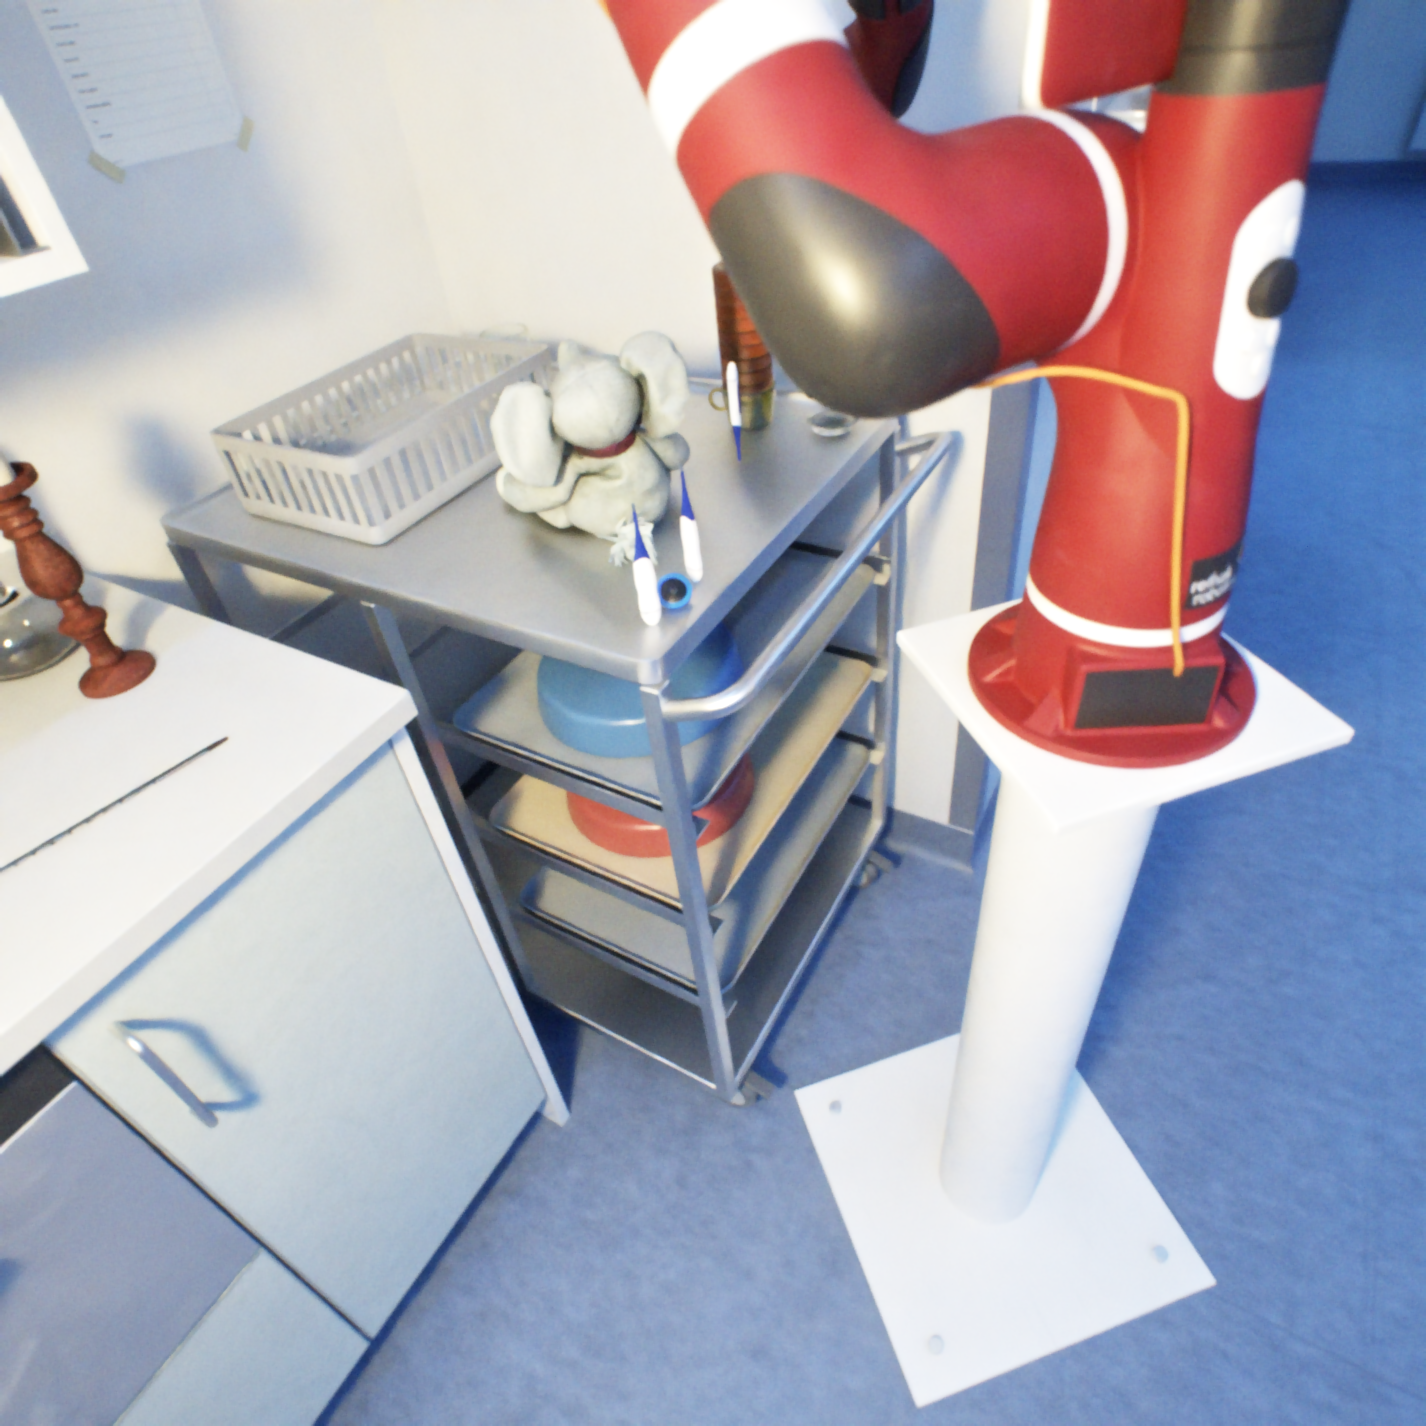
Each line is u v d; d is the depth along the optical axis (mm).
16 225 701
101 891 708
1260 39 414
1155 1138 1322
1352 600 2245
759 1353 1171
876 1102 1398
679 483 1080
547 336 1495
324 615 1509
